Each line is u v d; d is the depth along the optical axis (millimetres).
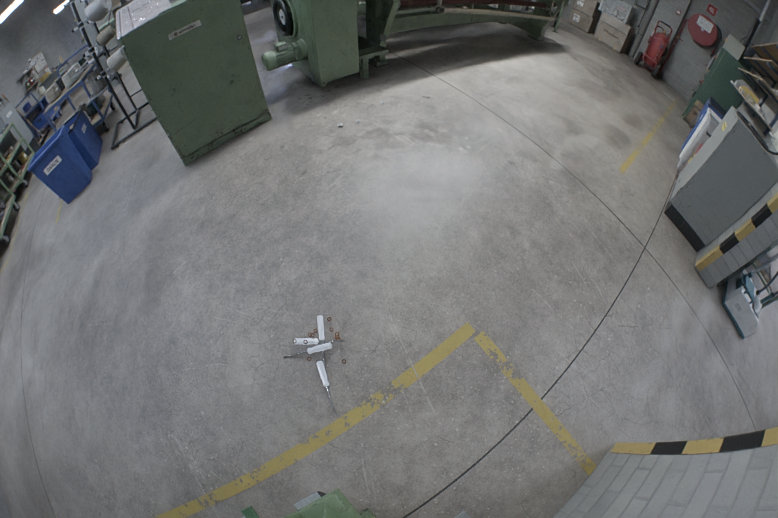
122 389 802
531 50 2573
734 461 234
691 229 1278
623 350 1000
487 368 979
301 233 1229
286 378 931
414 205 1325
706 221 1147
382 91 1826
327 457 805
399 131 1594
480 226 1283
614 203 1426
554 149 1616
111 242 1162
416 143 1545
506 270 1179
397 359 989
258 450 791
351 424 868
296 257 1171
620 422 844
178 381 872
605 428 839
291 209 1292
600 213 1376
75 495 427
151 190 1354
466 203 1345
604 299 1122
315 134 1567
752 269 1263
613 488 579
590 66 2635
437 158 1490
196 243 1183
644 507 397
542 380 953
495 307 1097
